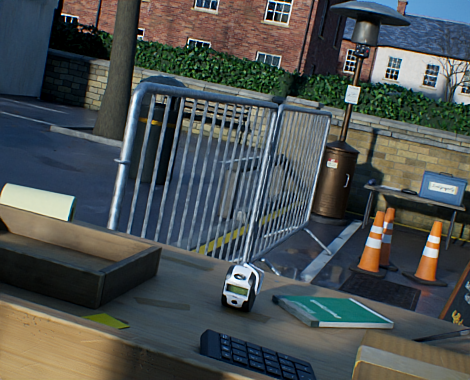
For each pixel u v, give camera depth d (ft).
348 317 3.482
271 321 3.276
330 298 3.753
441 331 3.692
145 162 24.757
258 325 3.182
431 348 2.241
